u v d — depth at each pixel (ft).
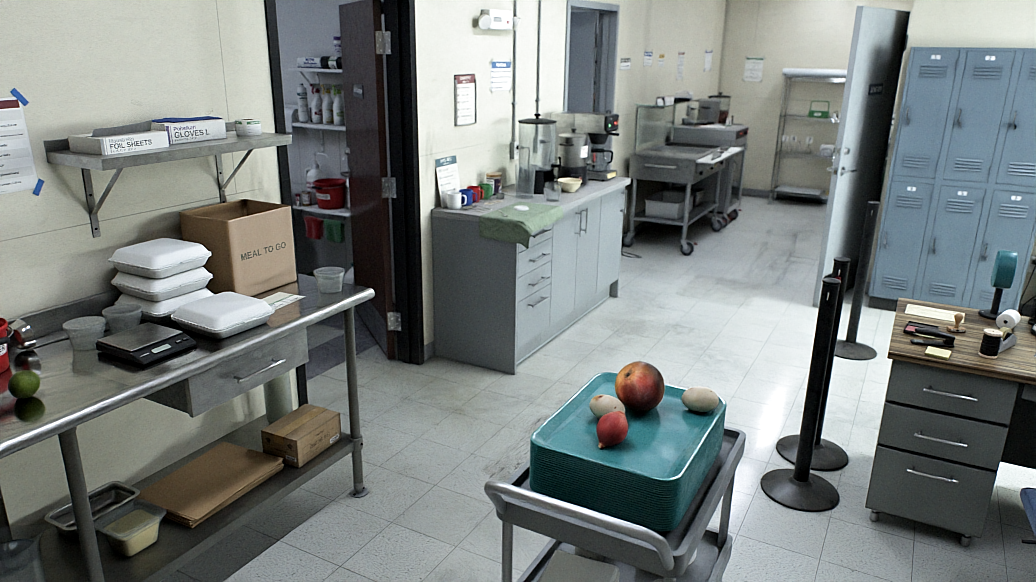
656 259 22.005
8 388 6.721
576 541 5.268
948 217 16.726
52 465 8.364
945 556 9.269
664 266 21.316
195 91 9.189
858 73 16.544
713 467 6.108
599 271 17.217
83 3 7.834
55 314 7.990
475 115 14.824
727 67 30.577
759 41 29.730
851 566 9.067
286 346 8.490
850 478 10.924
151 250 8.306
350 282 17.696
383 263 14.136
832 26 28.360
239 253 8.939
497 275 13.749
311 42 17.073
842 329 16.719
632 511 5.266
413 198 13.516
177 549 7.882
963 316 10.229
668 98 22.514
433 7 13.119
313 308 8.842
